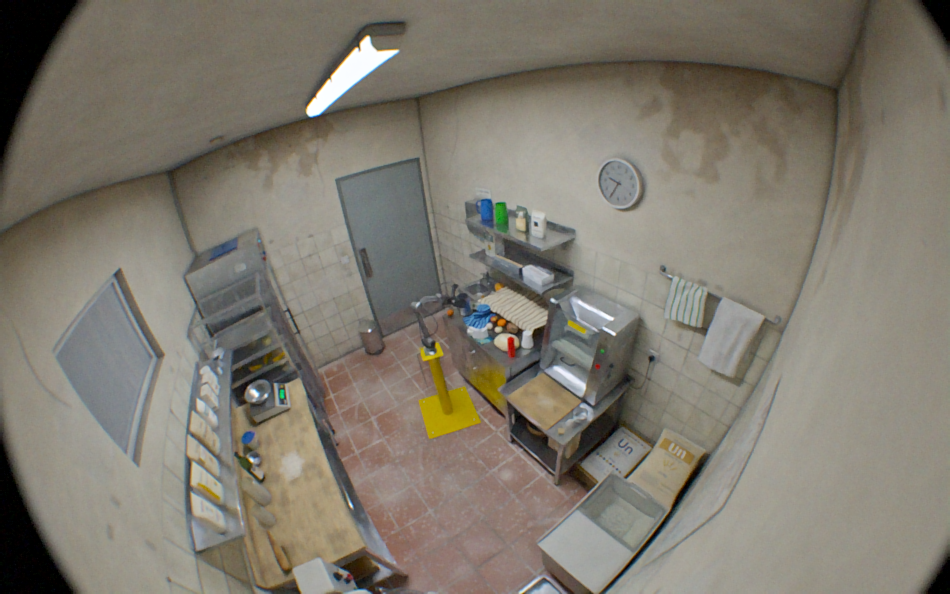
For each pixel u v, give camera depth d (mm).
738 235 1282
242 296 2210
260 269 2251
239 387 2135
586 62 1471
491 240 2615
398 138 3185
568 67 1615
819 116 702
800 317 803
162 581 293
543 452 2366
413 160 3403
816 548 92
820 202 864
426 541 1922
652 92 1312
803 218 964
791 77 720
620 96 1467
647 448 2216
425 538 1943
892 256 151
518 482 2341
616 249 1966
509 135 2291
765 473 347
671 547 639
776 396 634
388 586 1583
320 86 1151
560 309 2142
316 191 2865
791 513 171
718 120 1117
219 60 406
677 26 615
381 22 587
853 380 185
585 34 868
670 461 1750
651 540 1336
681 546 553
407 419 2954
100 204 641
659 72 1222
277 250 2819
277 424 1843
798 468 226
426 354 2535
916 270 94
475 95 2377
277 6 310
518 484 2325
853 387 179
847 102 407
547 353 2316
